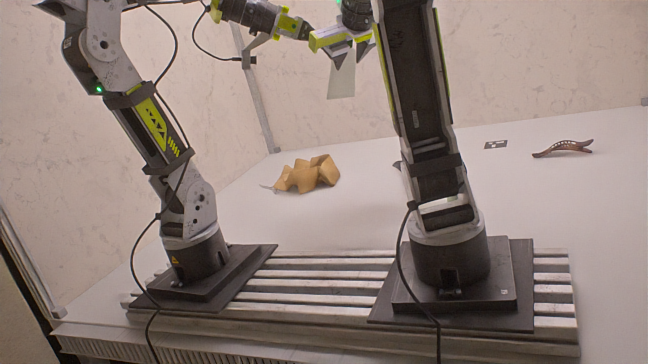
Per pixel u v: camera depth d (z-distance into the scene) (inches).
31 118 34.30
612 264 23.78
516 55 47.00
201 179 28.82
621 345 18.94
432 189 21.28
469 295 20.60
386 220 35.10
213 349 25.78
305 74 57.01
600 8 42.69
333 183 44.50
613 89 44.89
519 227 29.39
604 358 18.56
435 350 21.30
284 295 25.97
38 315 100.26
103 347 30.21
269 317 25.18
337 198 41.77
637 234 25.61
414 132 22.24
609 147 37.24
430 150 22.99
